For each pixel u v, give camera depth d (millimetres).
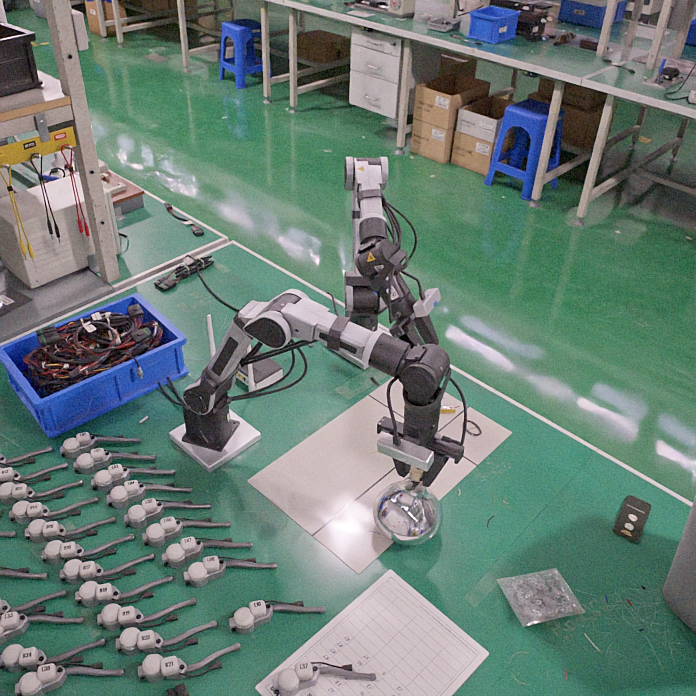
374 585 1169
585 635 1108
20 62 1534
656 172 4580
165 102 5288
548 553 1233
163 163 4396
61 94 1555
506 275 3477
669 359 2986
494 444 1440
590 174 3754
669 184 4086
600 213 4064
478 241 3740
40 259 1784
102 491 1303
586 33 4266
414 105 4480
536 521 1288
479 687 1037
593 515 1303
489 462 1402
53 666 1003
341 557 1210
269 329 1104
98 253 1823
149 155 4488
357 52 4511
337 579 1177
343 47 6115
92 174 1681
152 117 5029
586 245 3753
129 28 6421
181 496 1305
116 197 2142
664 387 2837
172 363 1538
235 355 1211
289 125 4986
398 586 1169
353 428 1462
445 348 2990
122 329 1531
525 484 1359
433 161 4566
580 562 1220
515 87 5351
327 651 1073
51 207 1770
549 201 4162
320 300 1836
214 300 1818
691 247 3784
